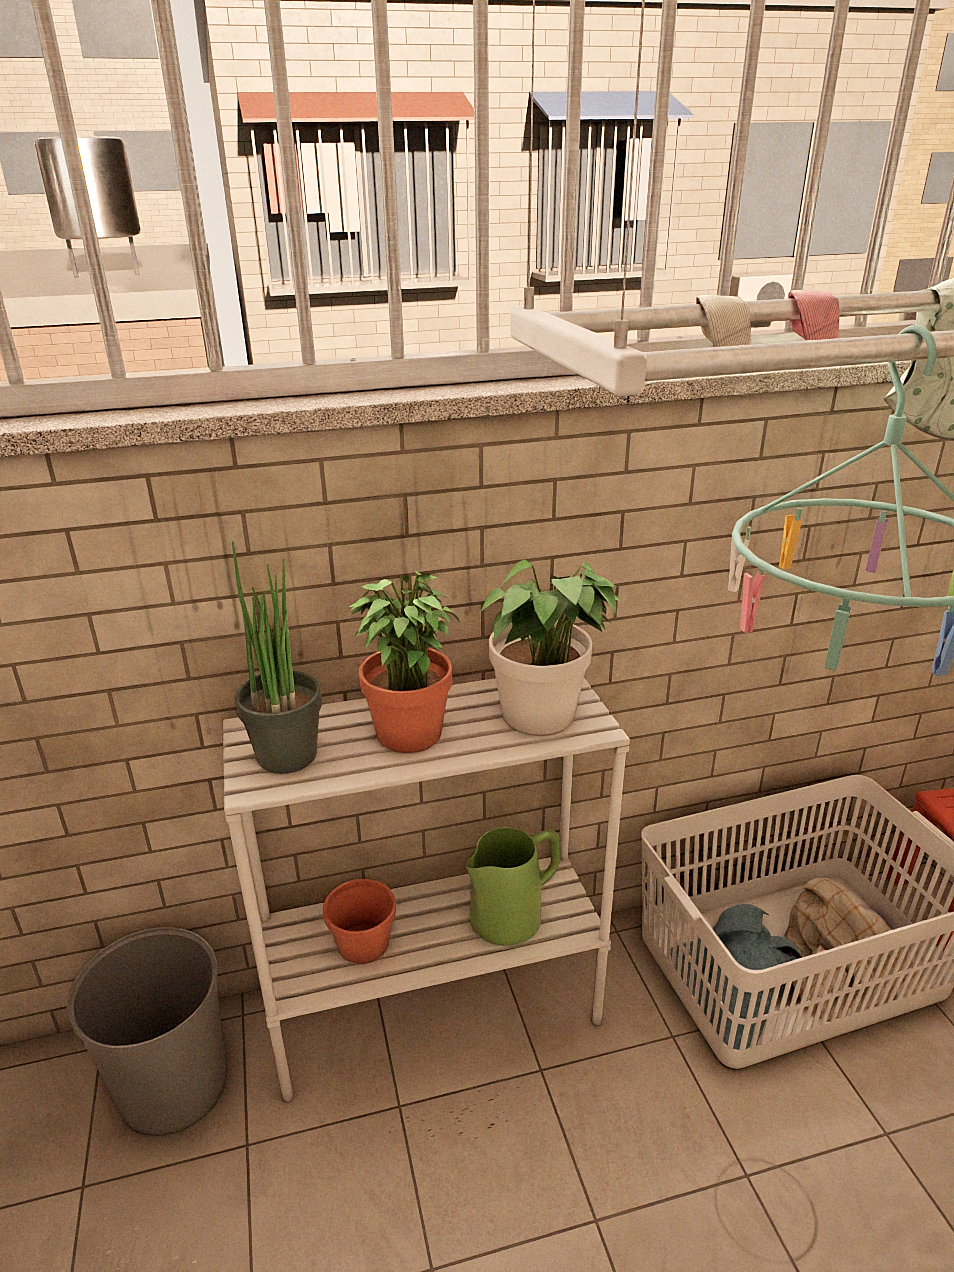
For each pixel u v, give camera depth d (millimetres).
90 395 1127
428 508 1260
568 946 1438
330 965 1414
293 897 1547
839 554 1493
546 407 1210
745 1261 1213
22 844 1354
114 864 1416
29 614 1185
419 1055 1505
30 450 1067
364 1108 1422
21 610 1180
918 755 1796
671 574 1424
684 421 1298
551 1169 1329
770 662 1570
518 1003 1595
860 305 1028
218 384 1160
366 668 1230
